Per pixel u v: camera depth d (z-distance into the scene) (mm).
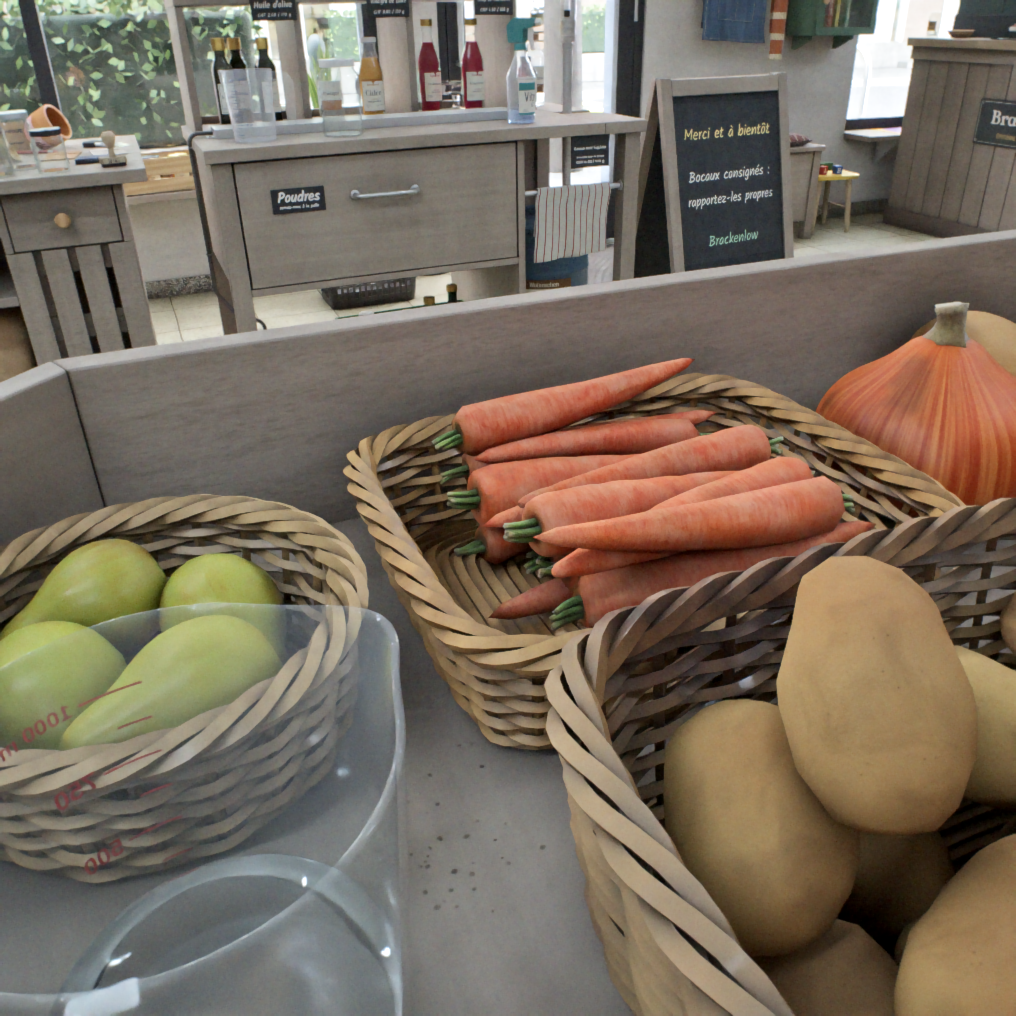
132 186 3309
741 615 364
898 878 277
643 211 2754
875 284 666
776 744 254
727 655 326
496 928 318
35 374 462
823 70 4448
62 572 403
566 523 400
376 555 541
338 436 549
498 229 2248
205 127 2323
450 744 400
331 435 547
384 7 2178
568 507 403
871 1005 229
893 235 4475
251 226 2010
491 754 394
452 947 311
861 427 535
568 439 510
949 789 211
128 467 505
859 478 500
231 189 1956
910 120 4442
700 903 202
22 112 1810
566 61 2382
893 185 4637
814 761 223
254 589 412
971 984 191
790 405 550
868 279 660
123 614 404
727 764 254
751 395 574
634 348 606
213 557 418
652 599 302
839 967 239
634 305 590
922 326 681
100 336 1974
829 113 4580
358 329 522
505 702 371
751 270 618
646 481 431
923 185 4457
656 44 4046
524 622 468
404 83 2336
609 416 589
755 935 231
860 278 657
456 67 3768
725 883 235
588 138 2225
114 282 2510
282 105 3489
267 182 1980
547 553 405
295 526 433
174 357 487
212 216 2287
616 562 382
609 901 257
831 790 218
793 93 4442
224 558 420
